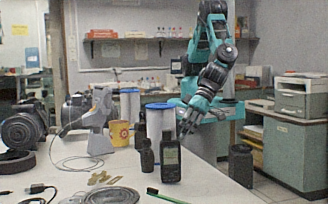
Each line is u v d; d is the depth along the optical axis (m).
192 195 0.864
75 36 3.378
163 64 3.730
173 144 0.930
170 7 3.680
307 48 3.142
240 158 2.688
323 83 2.427
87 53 3.438
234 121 3.389
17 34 6.359
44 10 6.477
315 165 2.448
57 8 3.414
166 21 3.683
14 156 1.101
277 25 3.537
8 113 4.579
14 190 0.929
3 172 1.054
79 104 1.518
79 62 3.402
